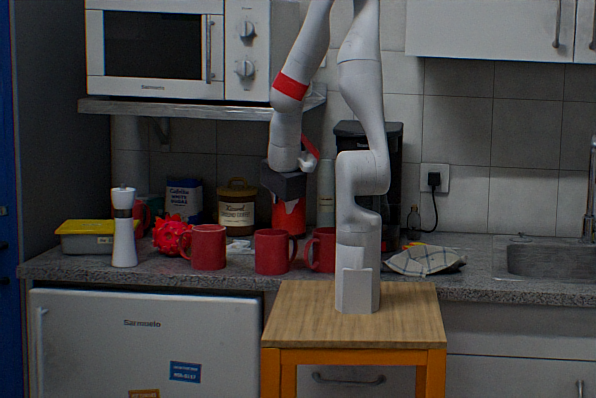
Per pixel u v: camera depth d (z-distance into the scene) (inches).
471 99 109.19
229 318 89.72
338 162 76.08
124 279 89.44
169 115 95.52
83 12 102.52
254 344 90.11
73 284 92.34
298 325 73.95
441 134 109.98
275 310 77.43
